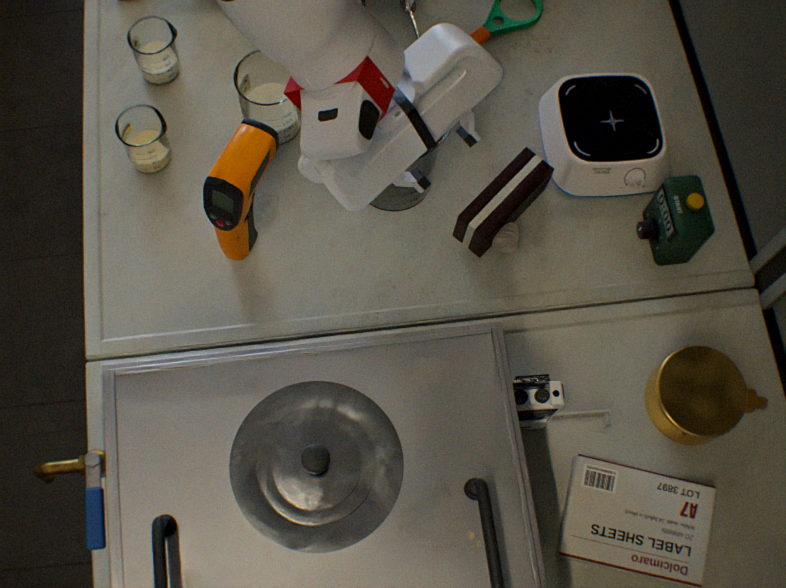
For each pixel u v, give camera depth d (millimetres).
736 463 957
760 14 956
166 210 1041
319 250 1029
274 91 1066
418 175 922
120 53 1116
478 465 745
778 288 976
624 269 1034
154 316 995
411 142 871
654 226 1005
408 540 721
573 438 962
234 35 1131
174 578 704
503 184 1008
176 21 1136
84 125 1078
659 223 1001
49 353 1901
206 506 725
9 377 1879
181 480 732
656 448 960
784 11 906
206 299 1004
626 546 904
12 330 1916
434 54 828
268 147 910
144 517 720
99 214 1035
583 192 1051
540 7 1149
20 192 2034
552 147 1059
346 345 777
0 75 2144
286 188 1056
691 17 1127
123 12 1139
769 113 966
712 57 1084
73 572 1743
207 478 734
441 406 762
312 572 710
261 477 731
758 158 1003
